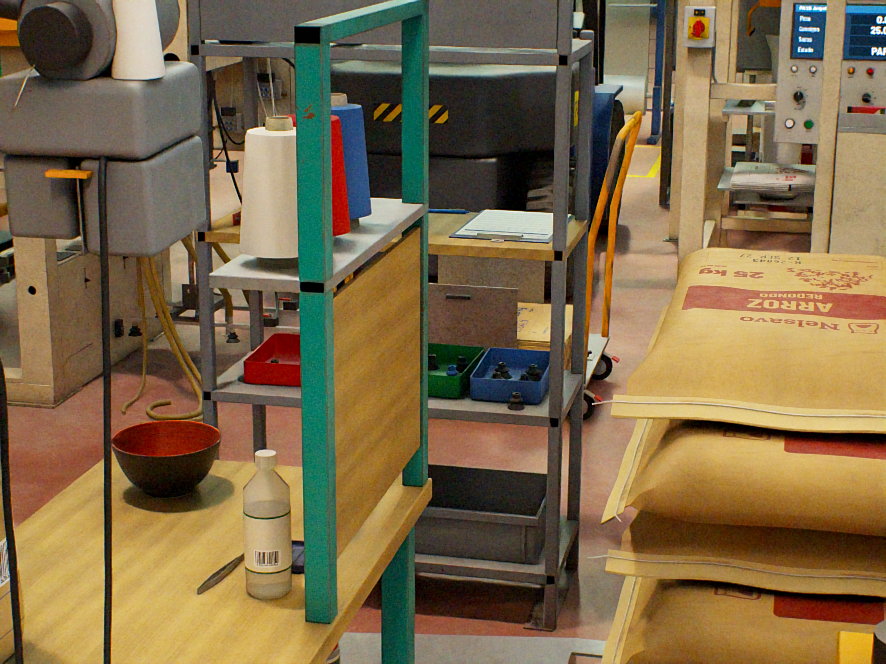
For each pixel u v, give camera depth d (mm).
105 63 1409
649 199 8892
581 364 3891
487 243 3543
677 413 2427
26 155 1461
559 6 3345
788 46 5142
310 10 3467
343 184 1839
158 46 1422
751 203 7880
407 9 1958
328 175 1679
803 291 2746
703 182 5431
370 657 3514
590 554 4146
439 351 3957
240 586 1895
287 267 1748
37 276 5185
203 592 1878
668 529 2534
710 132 6542
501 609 3827
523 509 4013
